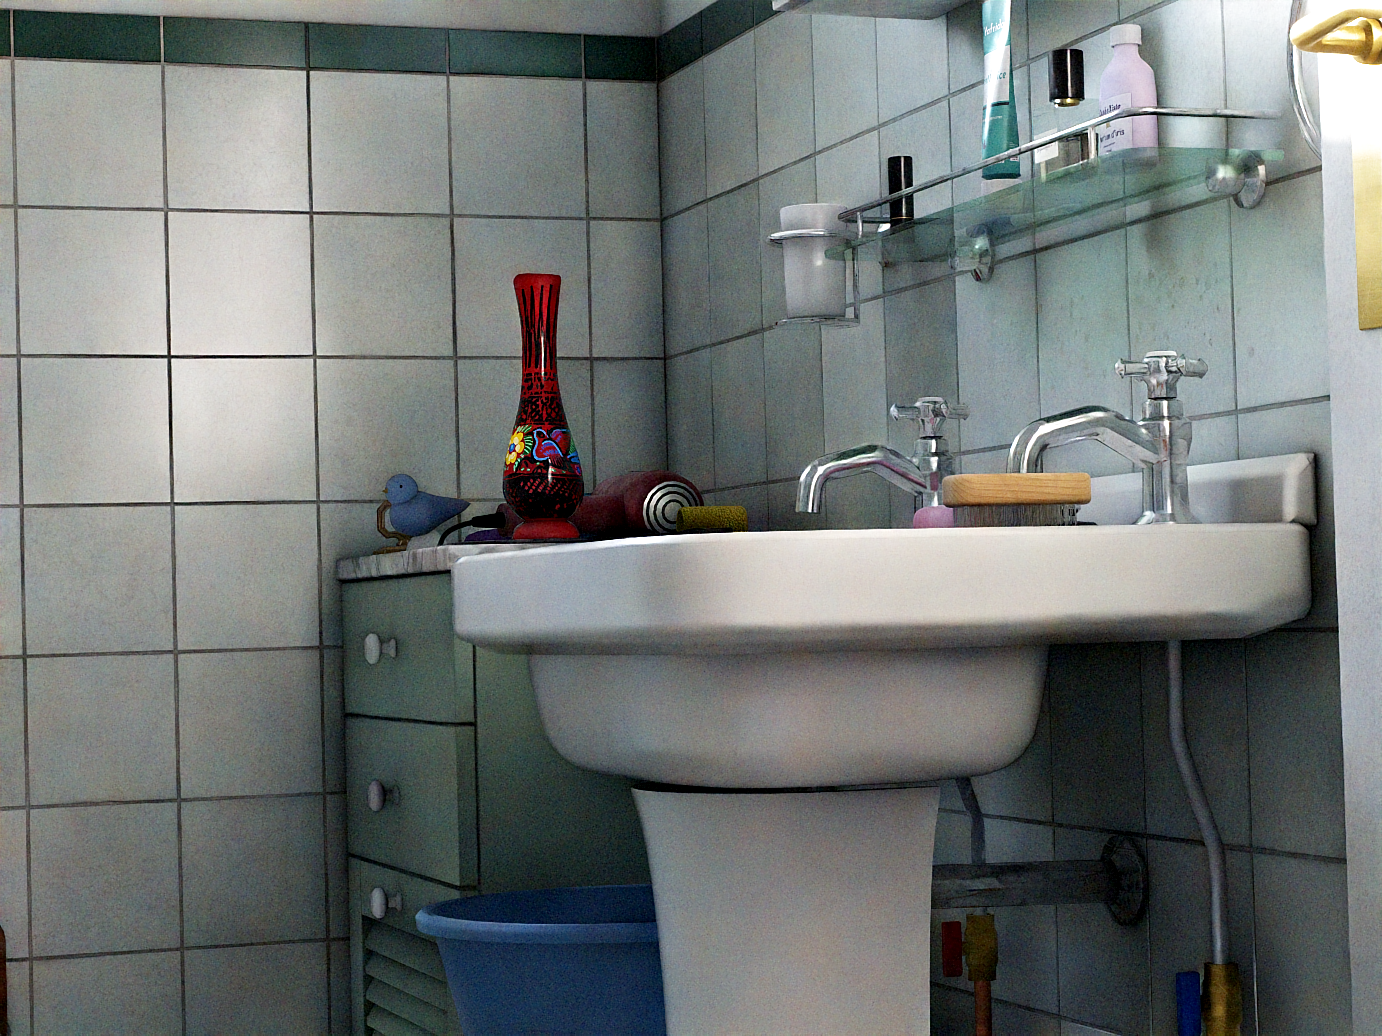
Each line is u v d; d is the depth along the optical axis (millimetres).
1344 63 1586
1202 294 2022
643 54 3115
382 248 3009
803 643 1761
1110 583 1809
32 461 2880
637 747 1913
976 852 2302
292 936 2948
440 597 2592
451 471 3024
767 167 2814
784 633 1744
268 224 2970
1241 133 1969
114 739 2896
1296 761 1914
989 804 2361
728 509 2767
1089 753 2193
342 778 2972
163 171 2937
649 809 2008
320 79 2994
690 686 1841
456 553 2545
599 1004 2245
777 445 2800
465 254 3039
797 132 2738
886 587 1758
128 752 2900
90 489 2898
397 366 3009
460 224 3038
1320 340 1879
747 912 1956
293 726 2957
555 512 2651
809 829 1938
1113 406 2149
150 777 2906
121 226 2920
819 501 2264
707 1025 1979
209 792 2926
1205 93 2013
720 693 1827
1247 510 1915
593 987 2242
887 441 2549
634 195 3104
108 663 2897
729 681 1822
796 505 2267
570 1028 2254
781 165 2779
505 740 2561
